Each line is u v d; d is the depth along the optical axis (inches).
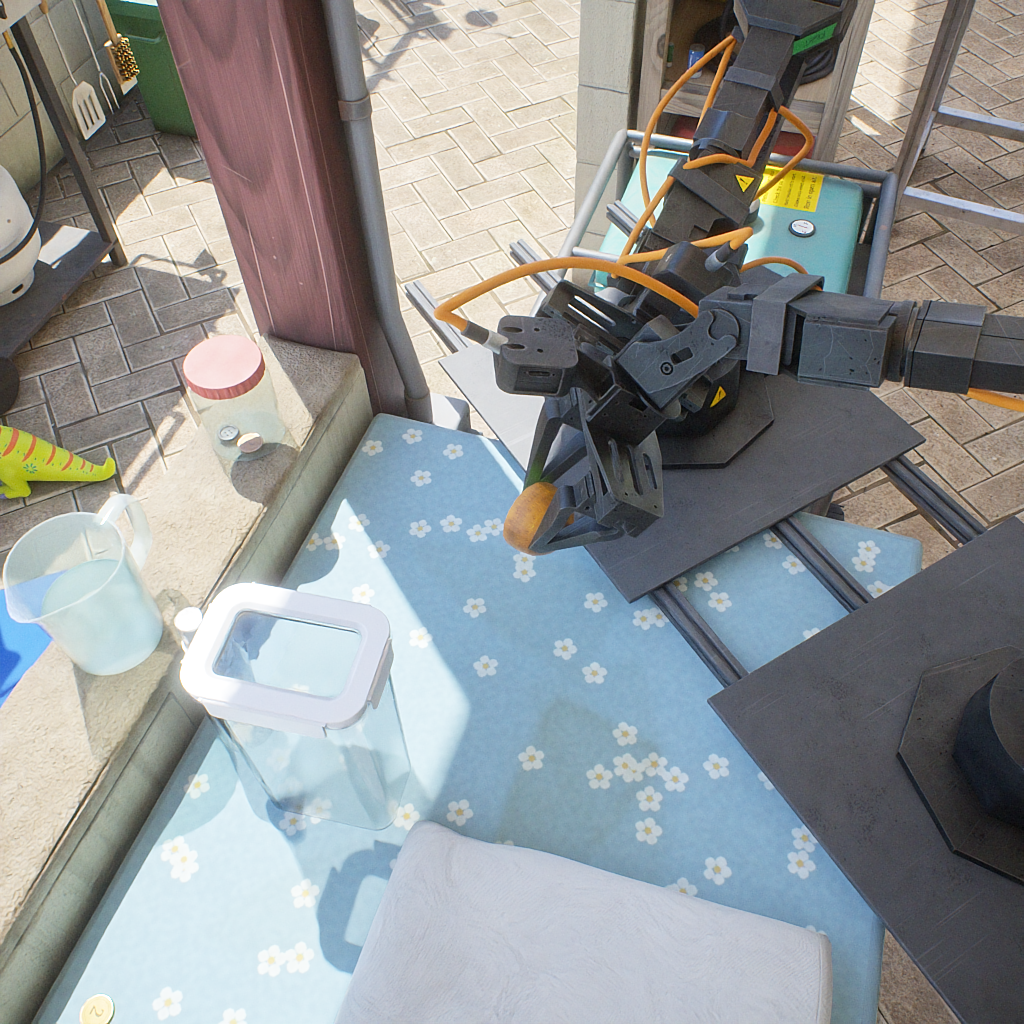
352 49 32.83
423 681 35.37
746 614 36.83
